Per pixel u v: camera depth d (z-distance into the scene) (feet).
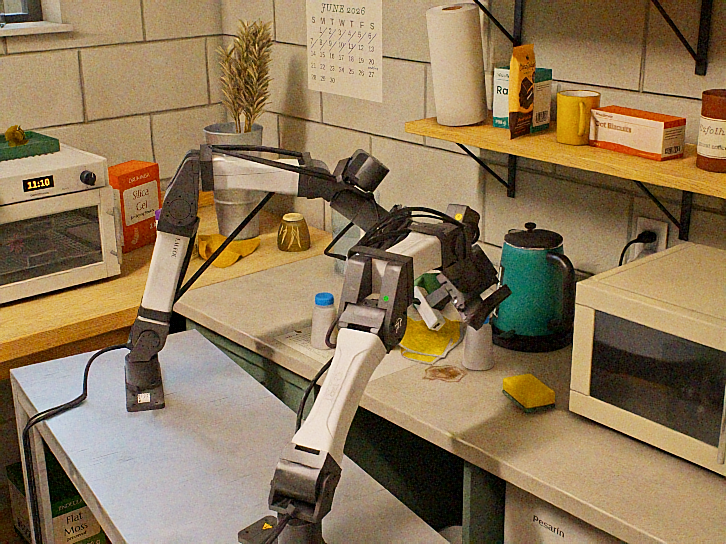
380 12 8.288
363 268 5.107
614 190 6.963
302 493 4.676
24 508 8.933
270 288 8.058
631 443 5.665
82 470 5.606
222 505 5.257
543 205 7.463
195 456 5.733
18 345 7.172
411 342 6.938
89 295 7.952
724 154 5.672
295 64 9.295
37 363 6.949
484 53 7.565
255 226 9.302
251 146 6.306
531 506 5.712
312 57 9.072
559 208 7.357
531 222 6.902
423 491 7.835
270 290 8.015
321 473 4.673
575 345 5.790
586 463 5.465
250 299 7.832
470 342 6.552
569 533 5.538
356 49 8.608
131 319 7.721
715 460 5.260
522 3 7.199
